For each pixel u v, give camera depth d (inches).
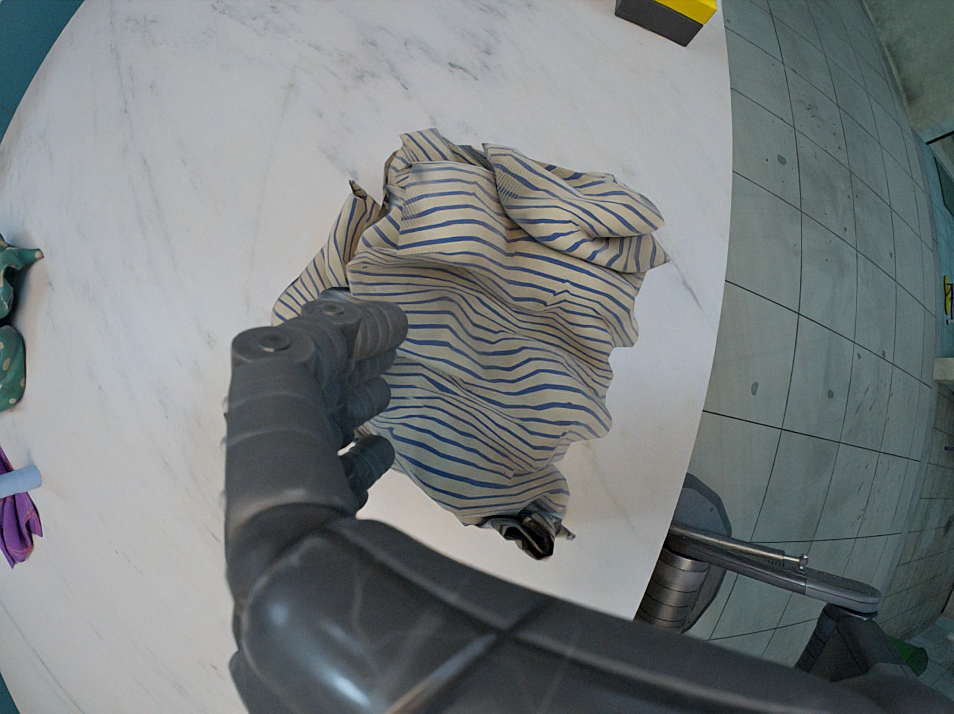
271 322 8.07
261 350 2.17
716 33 9.85
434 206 5.71
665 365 9.34
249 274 8.36
